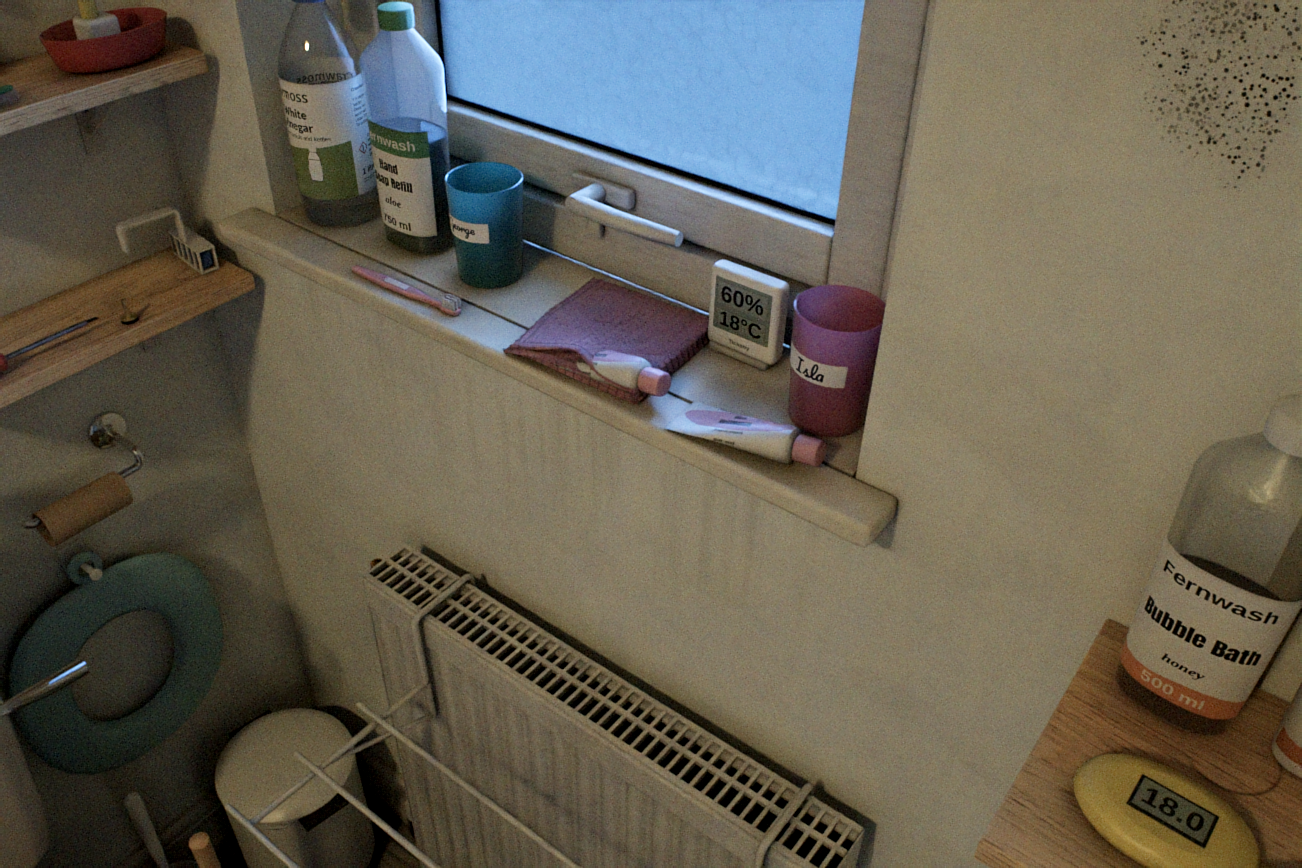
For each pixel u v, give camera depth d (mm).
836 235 880
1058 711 664
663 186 969
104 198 1167
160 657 1485
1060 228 622
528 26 1006
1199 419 624
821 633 921
